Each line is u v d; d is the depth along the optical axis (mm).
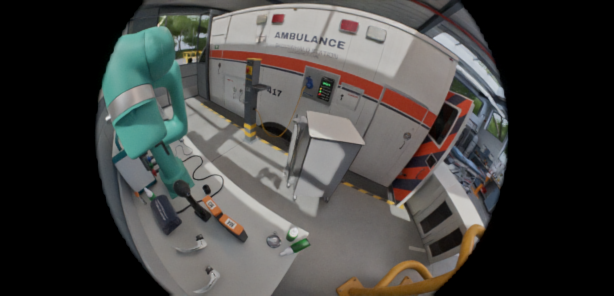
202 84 2810
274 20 1451
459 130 755
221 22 1840
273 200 1336
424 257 753
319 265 830
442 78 894
